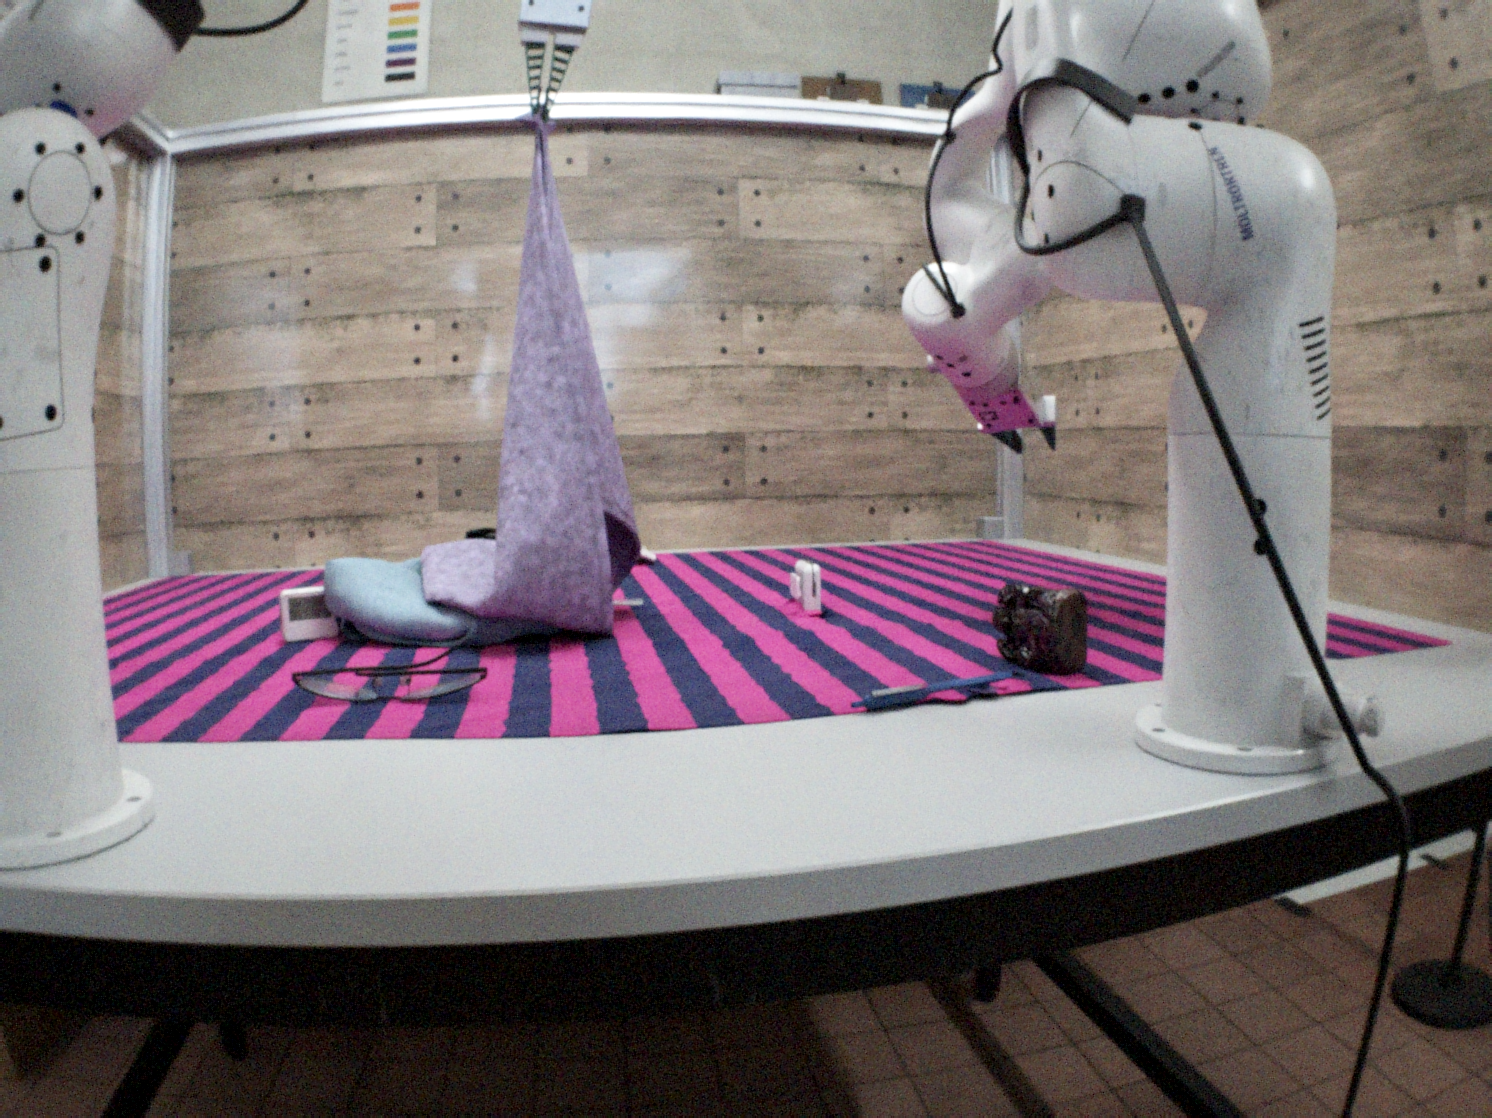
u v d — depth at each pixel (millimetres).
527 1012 371
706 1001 383
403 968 361
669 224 1606
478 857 386
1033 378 980
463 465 1590
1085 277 458
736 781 480
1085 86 431
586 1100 1551
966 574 1239
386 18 2376
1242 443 437
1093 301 1434
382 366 1549
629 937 375
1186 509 469
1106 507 1444
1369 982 1624
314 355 1527
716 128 1601
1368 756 440
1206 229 425
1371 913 1912
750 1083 1600
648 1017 1829
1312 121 891
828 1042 1721
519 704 634
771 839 404
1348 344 892
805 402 1677
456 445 1585
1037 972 1912
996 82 732
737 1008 1860
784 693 650
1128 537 1385
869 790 459
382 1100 1509
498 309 1573
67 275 348
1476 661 618
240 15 2315
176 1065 1518
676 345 1630
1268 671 442
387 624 825
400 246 1532
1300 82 896
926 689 613
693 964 381
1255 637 443
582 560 809
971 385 911
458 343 1568
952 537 1748
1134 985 1805
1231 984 1740
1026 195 520
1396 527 842
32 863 336
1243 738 449
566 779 486
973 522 1752
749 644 819
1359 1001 1567
